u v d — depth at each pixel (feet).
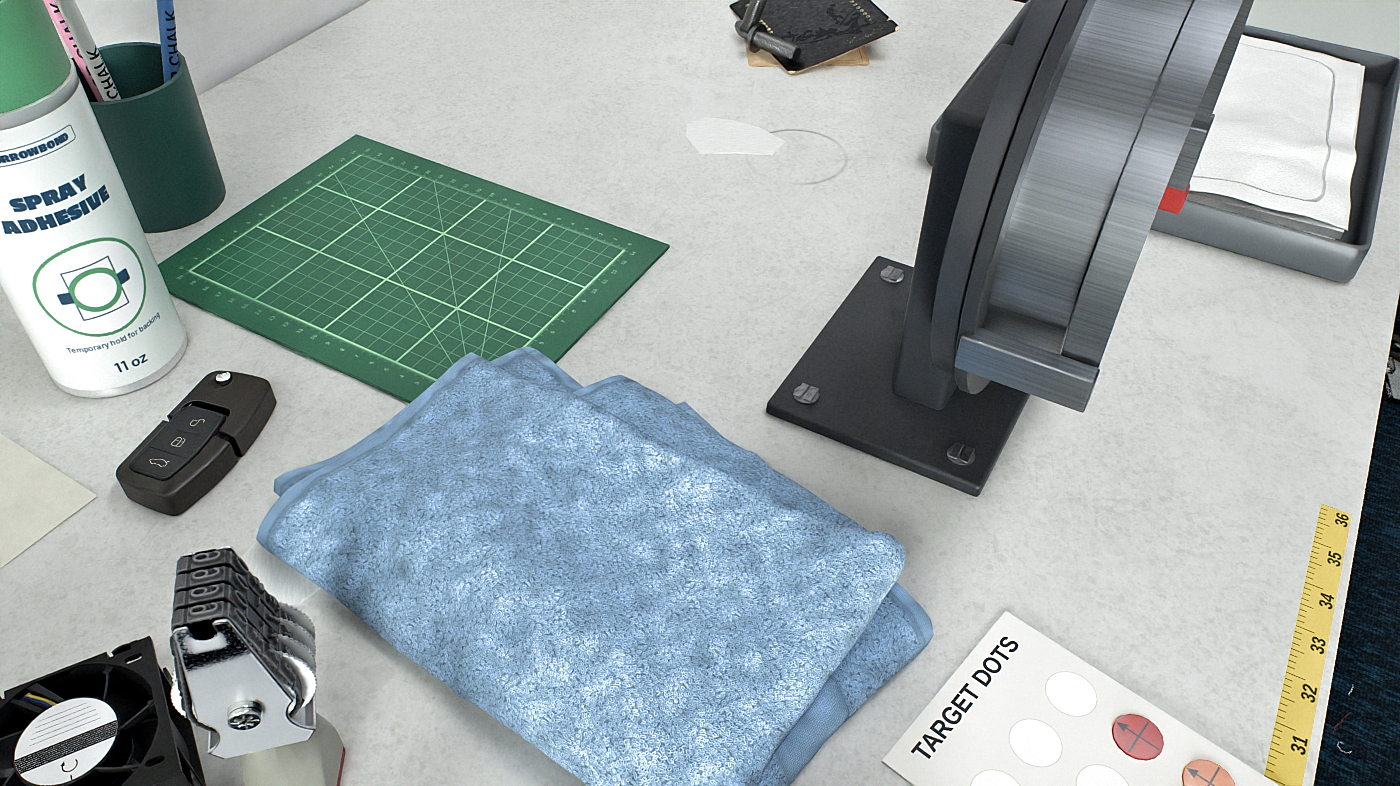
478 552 1.412
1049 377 1.305
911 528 1.609
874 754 1.353
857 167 2.302
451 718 1.384
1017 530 1.608
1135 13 1.230
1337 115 2.320
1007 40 2.595
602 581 1.396
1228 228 2.063
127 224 1.678
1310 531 1.611
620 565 1.422
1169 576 1.551
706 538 1.457
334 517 1.503
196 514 1.618
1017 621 1.489
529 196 2.198
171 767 1.195
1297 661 1.451
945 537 1.598
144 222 2.099
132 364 1.771
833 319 1.907
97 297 1.671
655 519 1.480
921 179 2.271
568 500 1.503
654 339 1.906
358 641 1.464
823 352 1.846
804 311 1.963
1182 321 1.951
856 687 1.359
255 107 2.461
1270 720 1.391
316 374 1.836
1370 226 2.018
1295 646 1.468
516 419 1.628
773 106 2.480
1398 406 6.016
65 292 1.642
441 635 1.390
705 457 1.605
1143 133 1.176
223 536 1.589
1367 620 5.012
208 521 1.609
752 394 1.809
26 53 1.439
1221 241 2.085
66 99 1.515
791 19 2.728
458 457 1.568
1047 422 1.768
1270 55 2.496
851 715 1.360
